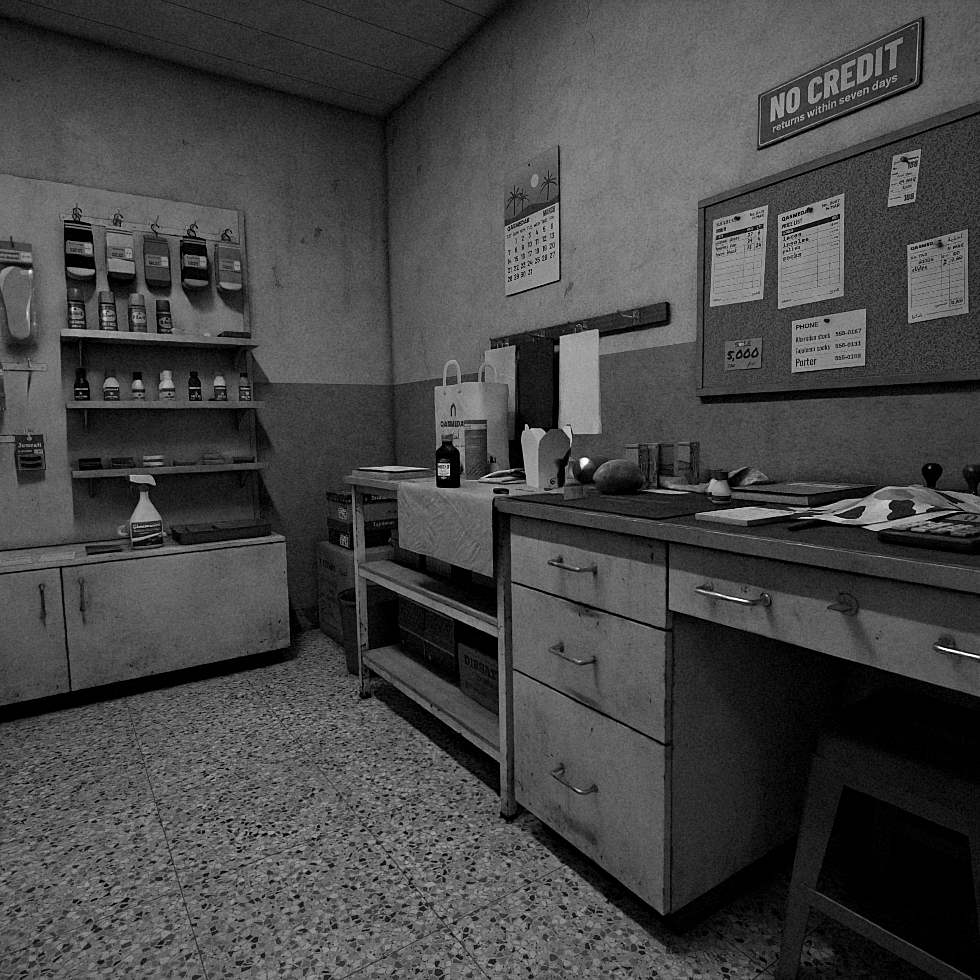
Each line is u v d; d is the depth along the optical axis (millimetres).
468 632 2001
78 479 2484
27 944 1205
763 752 1263
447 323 2735
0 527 2361
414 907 1278
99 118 2458
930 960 909
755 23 1505
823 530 939
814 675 1348
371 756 1870
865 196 1319
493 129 2372
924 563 730
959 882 1279
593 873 1365
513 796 1552
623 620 1161
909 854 1353
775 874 1351
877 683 1349
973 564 705
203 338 2519
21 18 2289
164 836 1519
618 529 1124
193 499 2716
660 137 1753
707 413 1690
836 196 1365
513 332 2358
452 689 1907
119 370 2534
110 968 1147
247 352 2790
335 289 3011
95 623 2220
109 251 2395
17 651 2104
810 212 1413
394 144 3014
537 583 1363
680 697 1112
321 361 2998
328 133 2942
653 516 1084
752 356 1552
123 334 2370
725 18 1568
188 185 2642
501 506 1414
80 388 2334
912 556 751
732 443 1635
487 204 2436
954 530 796
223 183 2714
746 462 1605
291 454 2952
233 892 1330
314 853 1447
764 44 1491
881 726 1042
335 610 2847
